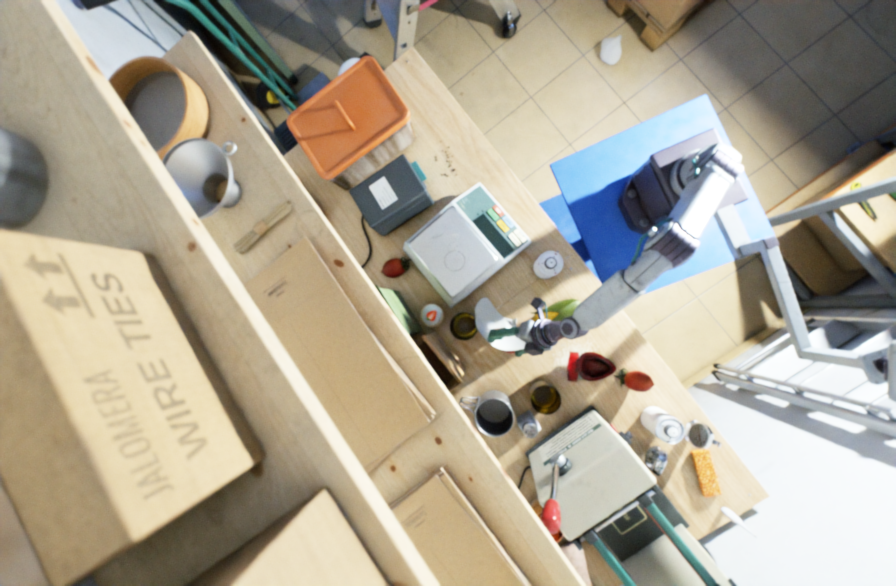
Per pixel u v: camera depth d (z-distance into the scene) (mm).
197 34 2074
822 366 1298
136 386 233
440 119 1116
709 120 1123
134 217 318
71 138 331
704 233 1118
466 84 2018
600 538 782
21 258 218
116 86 663
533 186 1948
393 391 578
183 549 303
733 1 1816
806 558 808
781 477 1019
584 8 1928
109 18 1138
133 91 683
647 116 1866
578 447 864
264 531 273
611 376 1022
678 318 1821
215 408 277
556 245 1053
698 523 979
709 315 1799
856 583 716
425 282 1111
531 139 1955
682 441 989
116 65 976
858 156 1612
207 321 305
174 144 632
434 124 1119
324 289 600
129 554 311
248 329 299
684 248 615
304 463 288
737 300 1782
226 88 669
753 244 856
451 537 560
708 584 741
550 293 1053
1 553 197
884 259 1272
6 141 343
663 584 848
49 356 200
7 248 214
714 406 1491
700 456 969
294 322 607
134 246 318
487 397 995
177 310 300
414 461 598
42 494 194
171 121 686
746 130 1793
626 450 752
